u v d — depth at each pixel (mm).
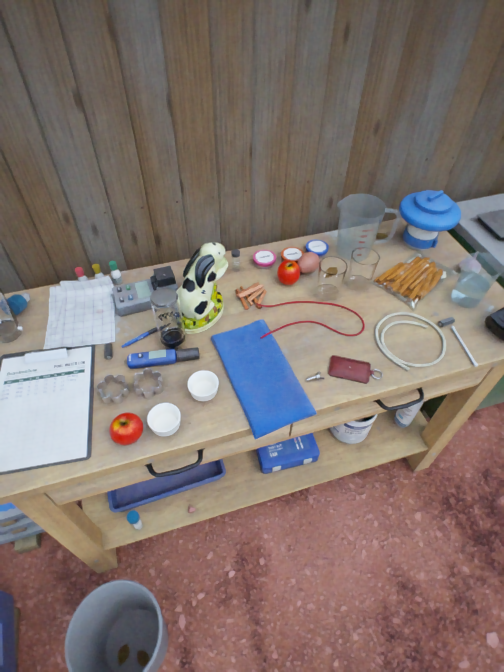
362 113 1232
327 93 1159
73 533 1185
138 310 1151
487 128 1400
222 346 1072
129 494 1493
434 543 1595
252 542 1597
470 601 1479
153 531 1419
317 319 1147
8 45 880
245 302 1174
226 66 1034
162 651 1283
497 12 1131
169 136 1114
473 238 1349
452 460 1804
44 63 923
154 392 994
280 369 1030
